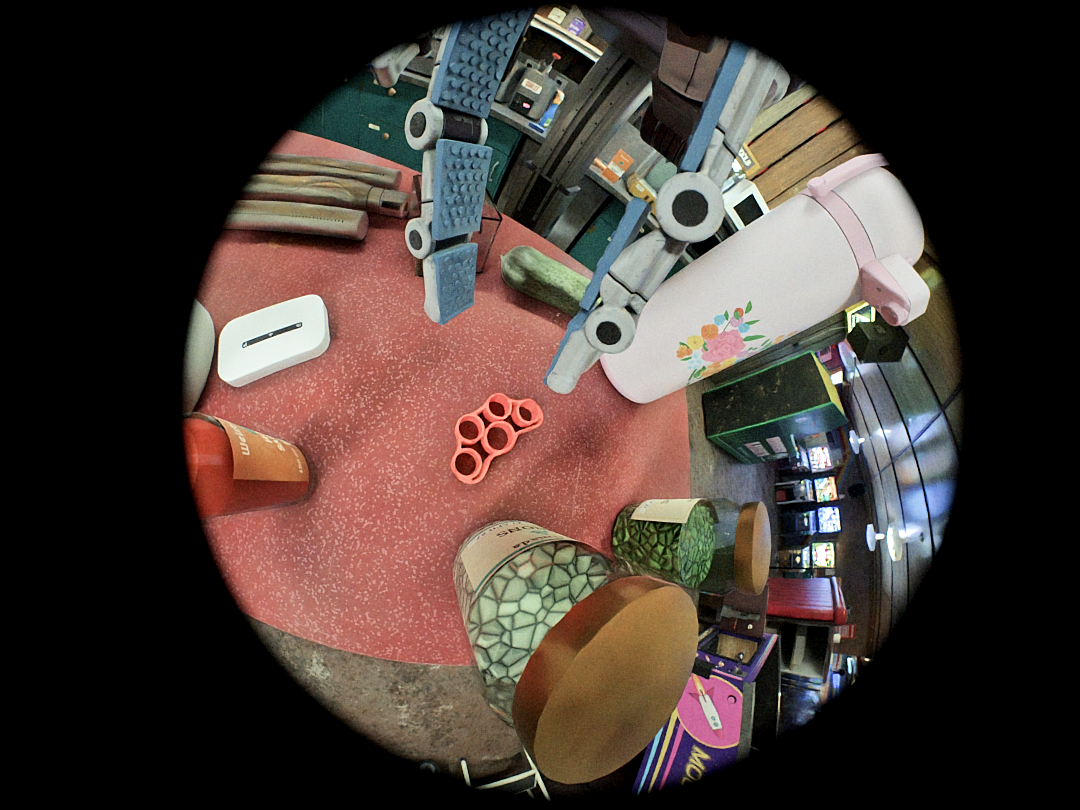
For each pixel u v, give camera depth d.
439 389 0.172
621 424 0.287
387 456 0.133
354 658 0.355
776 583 1.524
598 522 0.221
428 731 0.320
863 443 3.183
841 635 1.908
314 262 0.117
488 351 0.210
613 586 0.059
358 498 0.112
